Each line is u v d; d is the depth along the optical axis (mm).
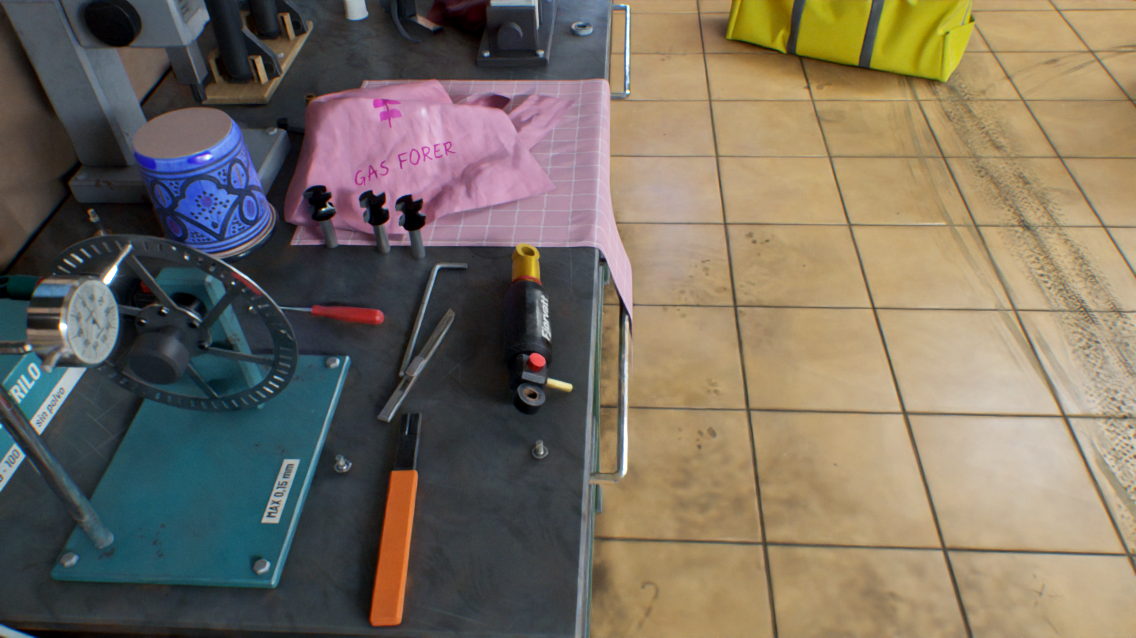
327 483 690
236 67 1132
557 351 788
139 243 568
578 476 687
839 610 1551
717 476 1772
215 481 683
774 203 2443
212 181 781
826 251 2282
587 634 1234
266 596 620
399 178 969
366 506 673
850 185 2493
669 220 2402
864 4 2800
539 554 637
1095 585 1569
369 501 676
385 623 597
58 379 754
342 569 633
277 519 654
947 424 1849
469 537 649
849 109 2797
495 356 786
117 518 660
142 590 626
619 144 2692
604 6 1319
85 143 957
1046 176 2493
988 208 2392
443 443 715
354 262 891
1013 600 1553
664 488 1754
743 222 2384
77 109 927
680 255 2290
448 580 624
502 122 1026
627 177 2560
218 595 621
